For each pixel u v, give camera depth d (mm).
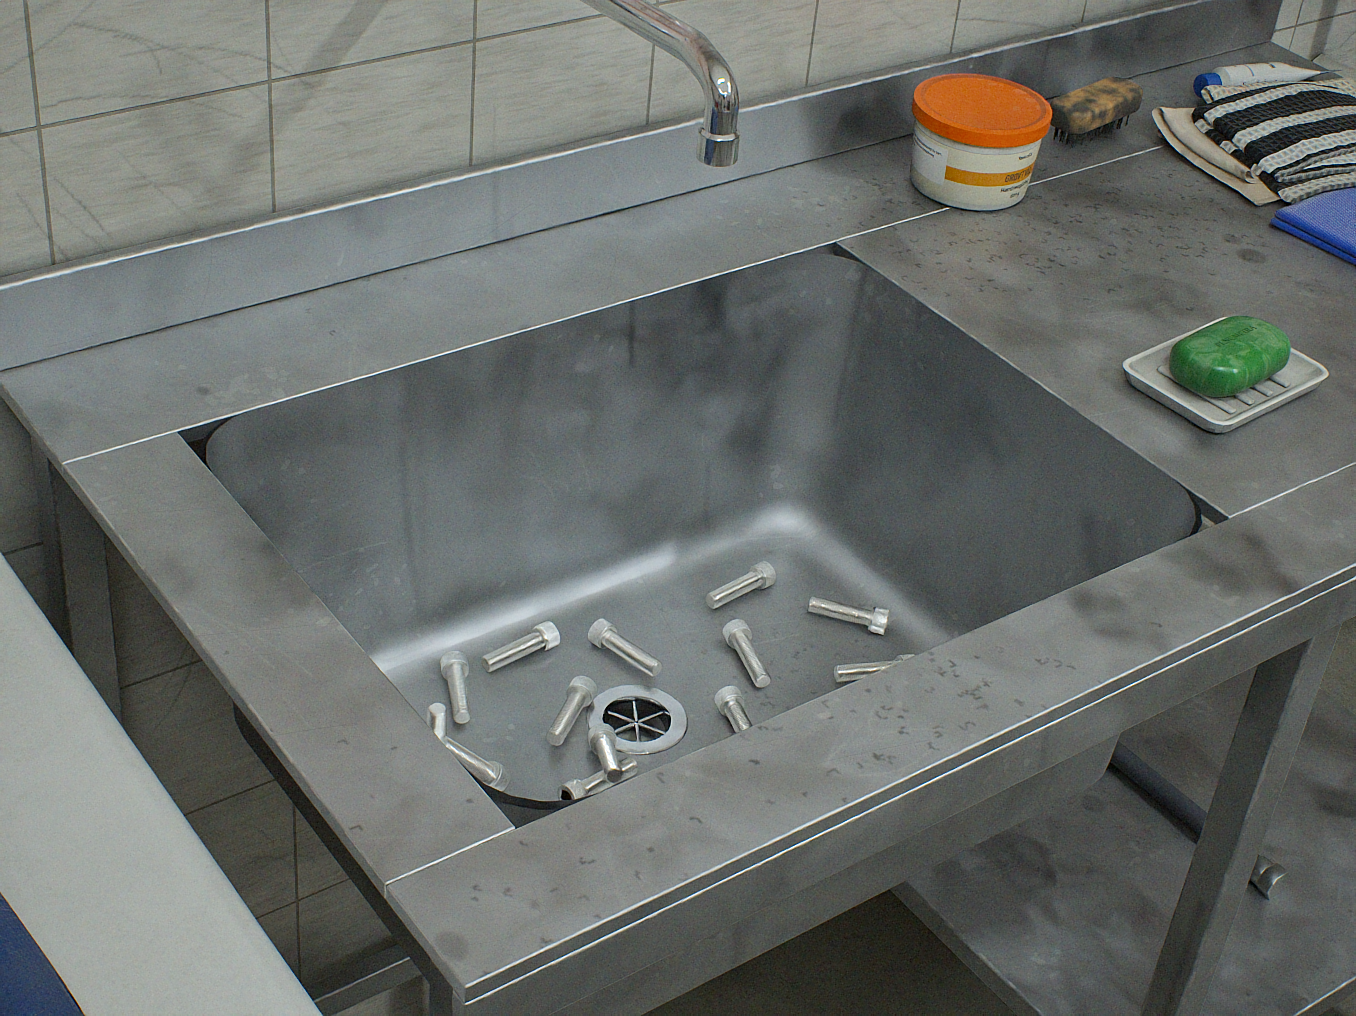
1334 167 1618
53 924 976
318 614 1101
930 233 1513
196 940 976
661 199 1519
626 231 1475
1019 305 1437
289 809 1656
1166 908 1769
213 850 1628
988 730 1072
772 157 1563
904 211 1537
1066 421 1344
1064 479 1359
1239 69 1744
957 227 1524
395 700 1051
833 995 2077
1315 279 1507
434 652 1434
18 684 1109
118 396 1251
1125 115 1672
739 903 1005
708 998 2060
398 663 1420
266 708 1038
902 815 1055
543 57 1400
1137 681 1134
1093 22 1713
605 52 1430
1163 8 1753
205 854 1022
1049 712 1090
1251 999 1694
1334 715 1998
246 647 1074
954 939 1731
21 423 1307
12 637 1139
